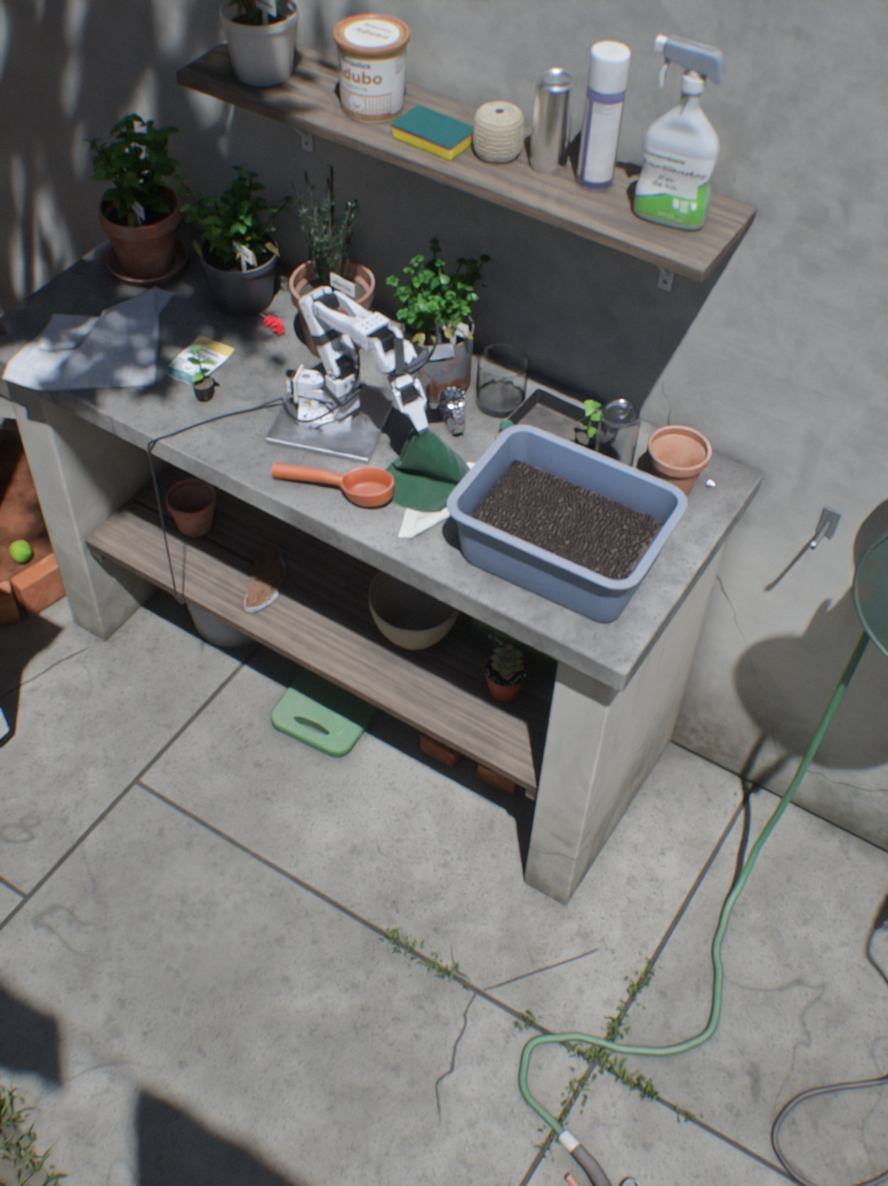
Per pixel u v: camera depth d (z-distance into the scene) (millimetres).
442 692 2592
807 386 2125
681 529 2192
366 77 2013
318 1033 2489
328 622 2695
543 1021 2518
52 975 2543
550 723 2270
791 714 2666
